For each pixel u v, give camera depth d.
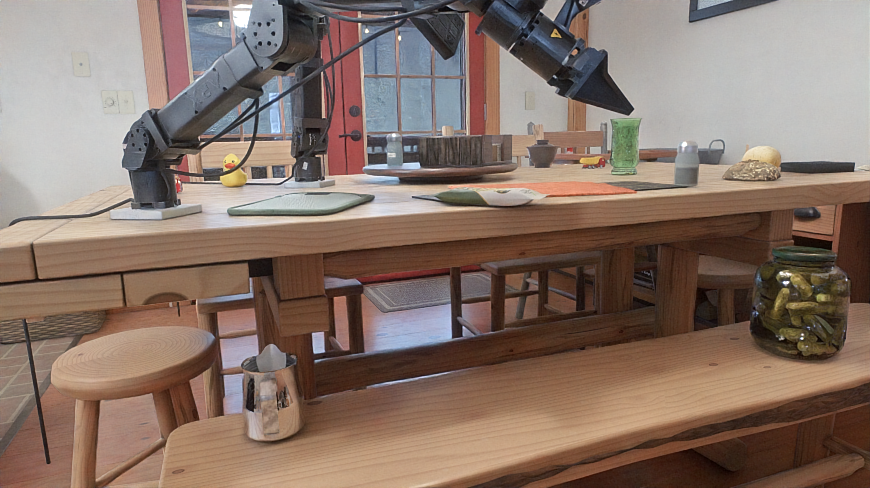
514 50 0.666
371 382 1.391
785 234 1.278
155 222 0.808
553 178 1.463
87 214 0.874
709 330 1.195
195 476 0.714
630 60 3.304
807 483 1.159
